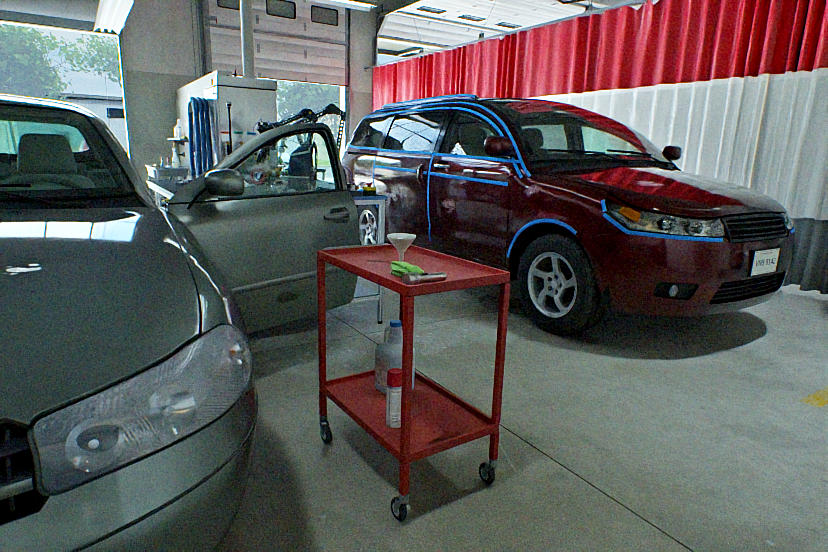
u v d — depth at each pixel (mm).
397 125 5473
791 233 3623
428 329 3756
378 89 11448
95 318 1224
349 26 11358
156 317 1291
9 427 921
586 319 3486
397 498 1789
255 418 1358
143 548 987
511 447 2270
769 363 3308
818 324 4144
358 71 11748
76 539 909
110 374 1063
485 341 3549
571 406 2660
